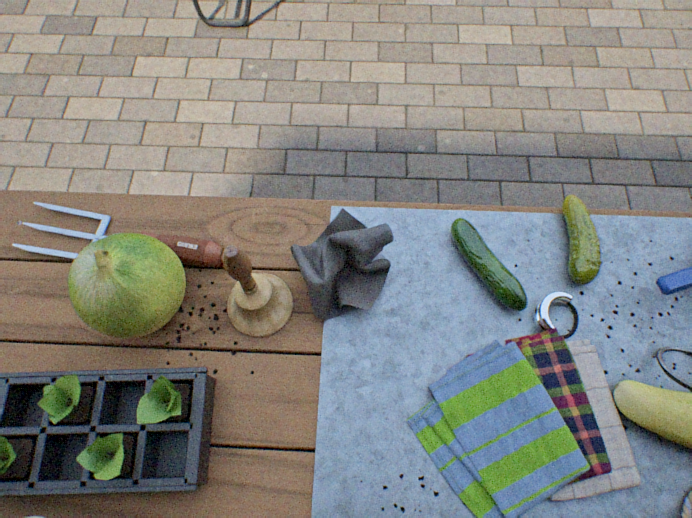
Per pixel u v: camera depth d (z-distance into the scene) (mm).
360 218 632
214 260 584
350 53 1925
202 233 627
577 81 1851
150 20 2014
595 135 1749
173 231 628
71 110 1828
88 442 486
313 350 564
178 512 498
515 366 525
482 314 578
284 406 539
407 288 592
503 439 506
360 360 557
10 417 511
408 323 574
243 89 1858
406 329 571
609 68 1875
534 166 1700
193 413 496
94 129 1791
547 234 619
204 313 583
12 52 1955
